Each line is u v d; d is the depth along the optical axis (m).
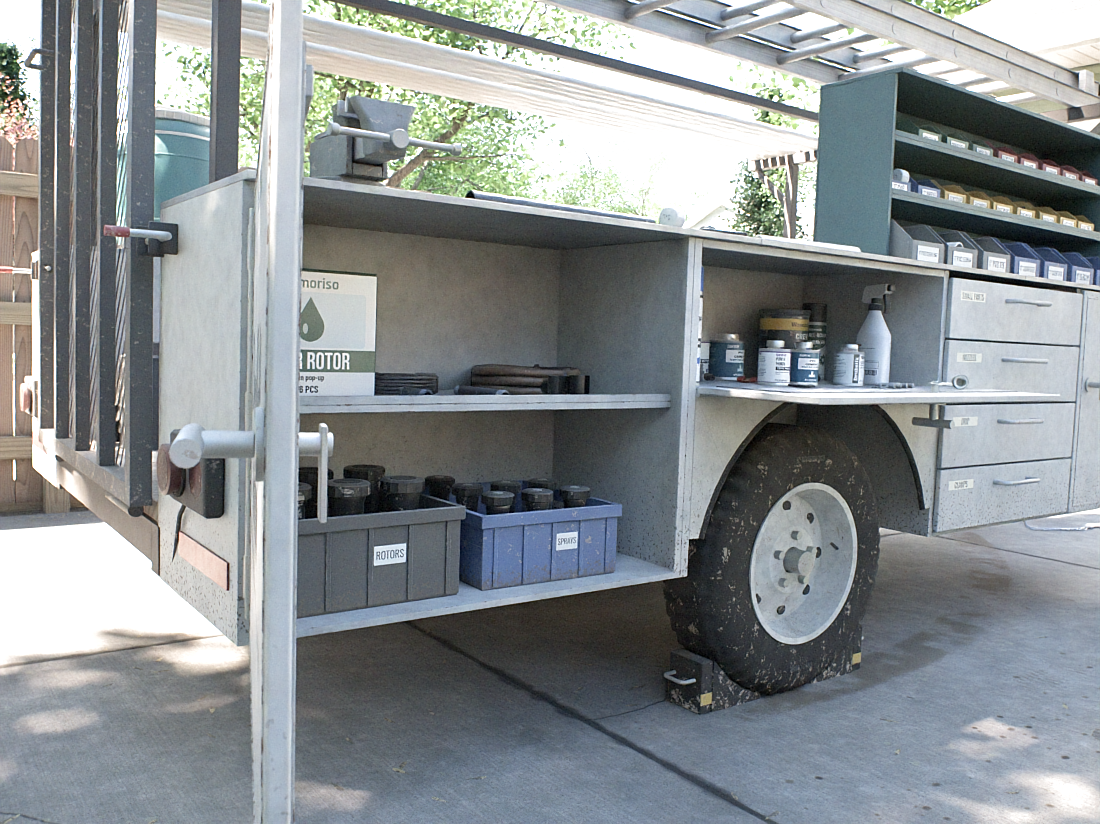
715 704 2.016
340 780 1.643
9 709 1.881
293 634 0.556
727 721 1.967
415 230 1.825
